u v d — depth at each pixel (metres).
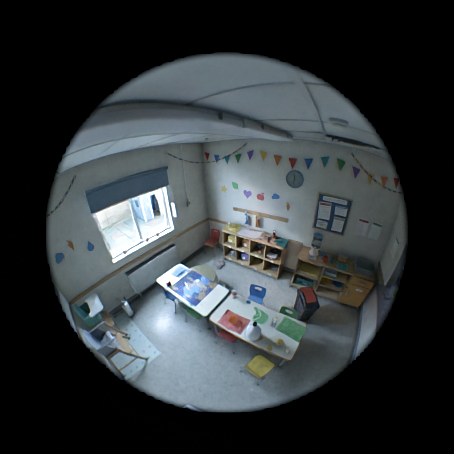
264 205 3.031
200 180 3.520
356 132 0.670
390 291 1.347
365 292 1.951
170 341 2.038
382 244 1.864
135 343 1.908
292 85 0.289
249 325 1.670
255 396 1.246
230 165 3.071
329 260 2.417
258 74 0.257
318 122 0.711
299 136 1.694
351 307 2.226
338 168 1.948
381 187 1.586
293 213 2.745
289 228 2.918
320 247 2.677
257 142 2.538
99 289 2.085
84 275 1.825
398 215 1.453
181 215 3.343
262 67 0.215
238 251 3.598
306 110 0.532
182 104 0.490
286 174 2.513
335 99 0.300
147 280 2.827
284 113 0.658
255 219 3.174
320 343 1.801
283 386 1.320
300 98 0.394
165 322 2.348
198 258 3.917
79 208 1.614
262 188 2.898
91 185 1.691
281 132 1.360
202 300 2.219
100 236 2.003
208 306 2.122
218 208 3.769
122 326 2.151
